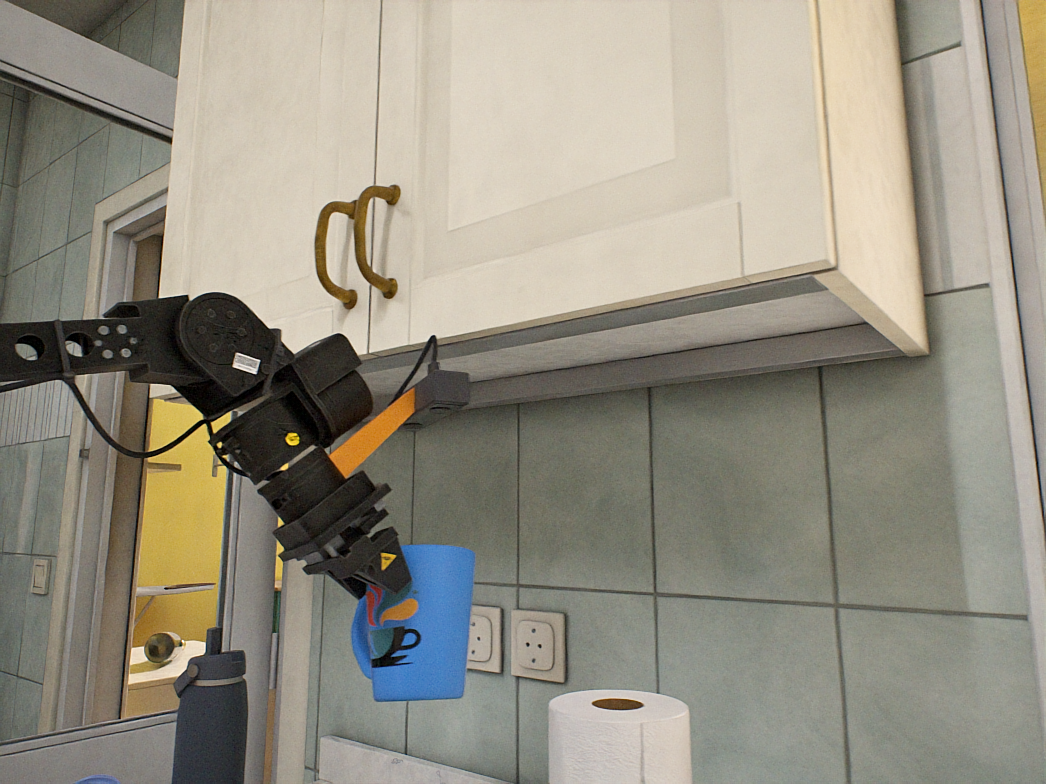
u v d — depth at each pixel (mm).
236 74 973
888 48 727
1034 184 703
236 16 996
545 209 623
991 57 741
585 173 600
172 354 525
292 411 576
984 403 693
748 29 528
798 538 778
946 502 700
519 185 642
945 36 759
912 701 694
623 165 579
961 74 745
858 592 736
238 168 936
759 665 783
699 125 547
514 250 644
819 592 758
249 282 883
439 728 1034
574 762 594
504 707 973
